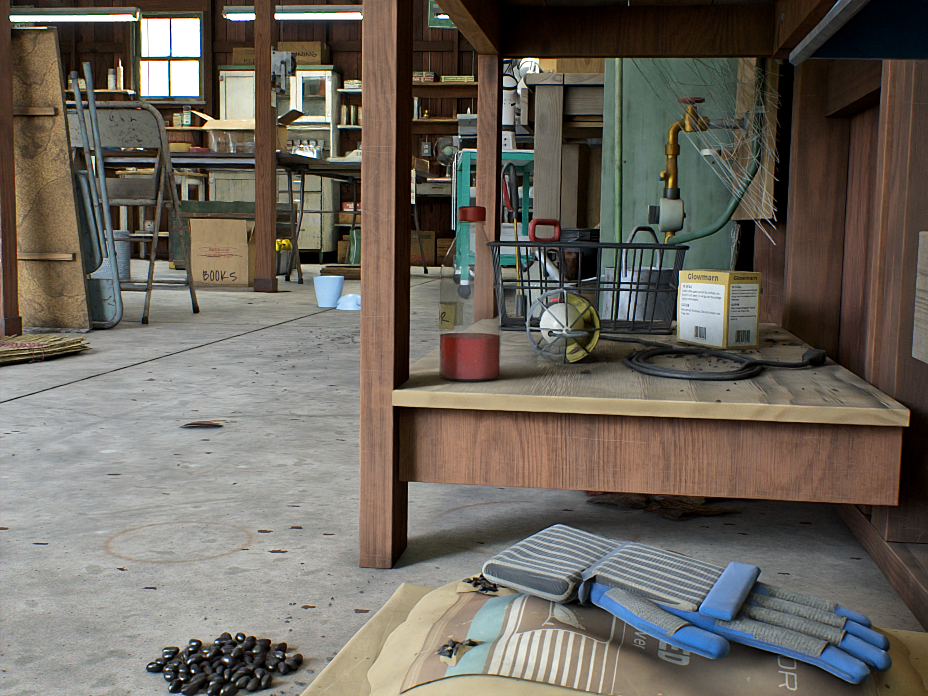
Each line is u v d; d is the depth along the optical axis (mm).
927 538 1221
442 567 1234
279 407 2273
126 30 10428
